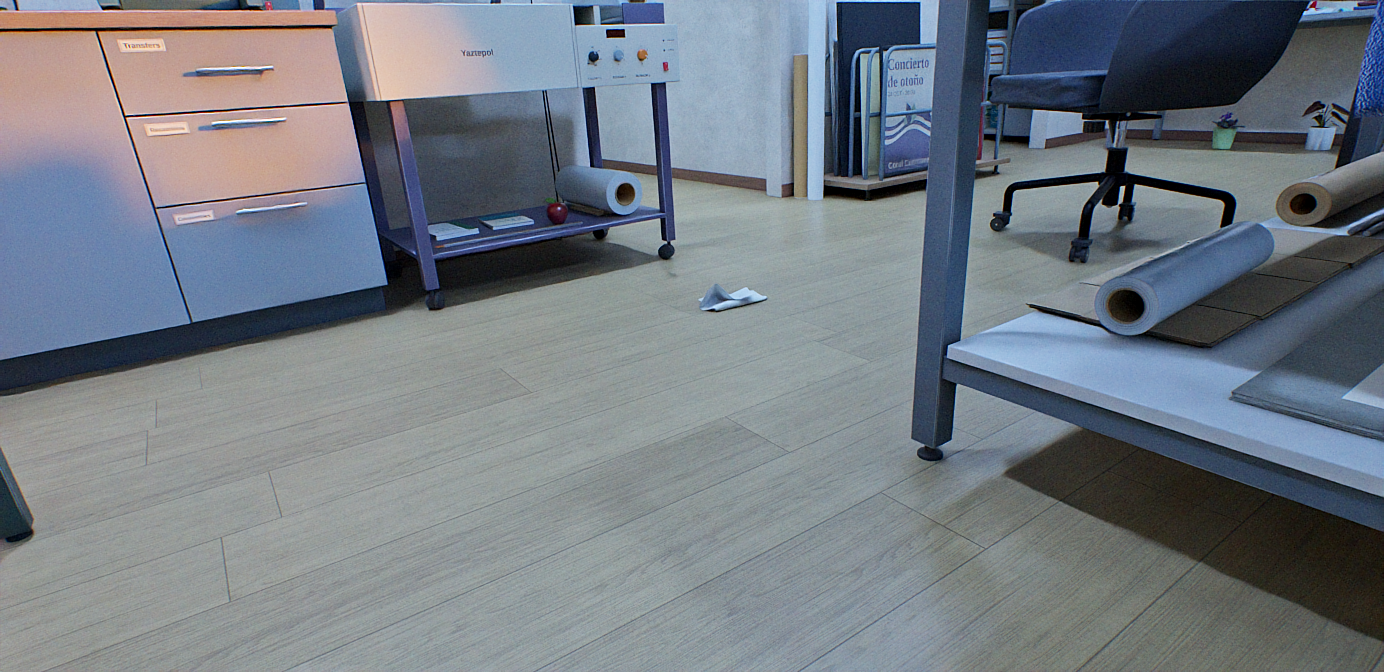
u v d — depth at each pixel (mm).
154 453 1417
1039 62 2630
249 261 1954
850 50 3606
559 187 2817
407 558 1055
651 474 1240
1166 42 2002
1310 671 777
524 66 2141
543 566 1020
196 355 1953
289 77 1895
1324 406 852
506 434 1412
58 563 1090
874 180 3602
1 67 1585
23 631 951
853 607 909
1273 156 4173
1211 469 862
